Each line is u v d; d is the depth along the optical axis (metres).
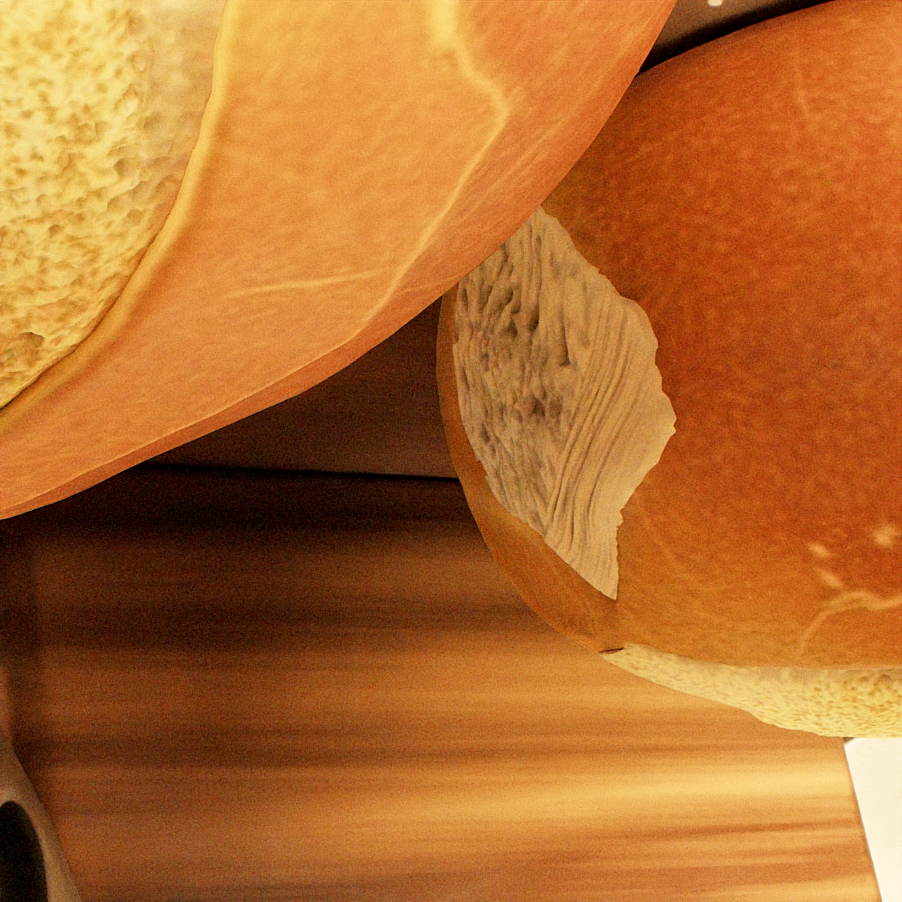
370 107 0.098
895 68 0.159
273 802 0.240
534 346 0.176
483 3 0.094
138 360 0.115
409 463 0.264
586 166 0.169
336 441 0.256
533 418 0.179
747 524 0.165
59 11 0.086
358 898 0.238
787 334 0.157
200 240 0.103
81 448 0.129
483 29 0.096
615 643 0.189
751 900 0.256
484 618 0.260
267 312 0.115
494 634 0.260
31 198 0.096
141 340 0.112
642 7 0.103
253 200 0.101
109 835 0.231
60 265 0.103
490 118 0.103
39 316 0.108
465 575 0.262
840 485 0.161
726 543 0.167
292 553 0.255
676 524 0.167
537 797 0.252
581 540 0.179
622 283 0.163
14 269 0.102
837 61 0.161
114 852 0.230
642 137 0.166
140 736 0.237
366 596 0.256
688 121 0.164
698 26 0.186
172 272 0.106
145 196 0.100
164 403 0.125
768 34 0.168
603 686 0.262
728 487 0.163
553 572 0.191
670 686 0.196
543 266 0.172
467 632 0.259
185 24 0.090
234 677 0.245
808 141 0.159
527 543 0.193
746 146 0.161
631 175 0.165
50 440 0.125
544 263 0.172
